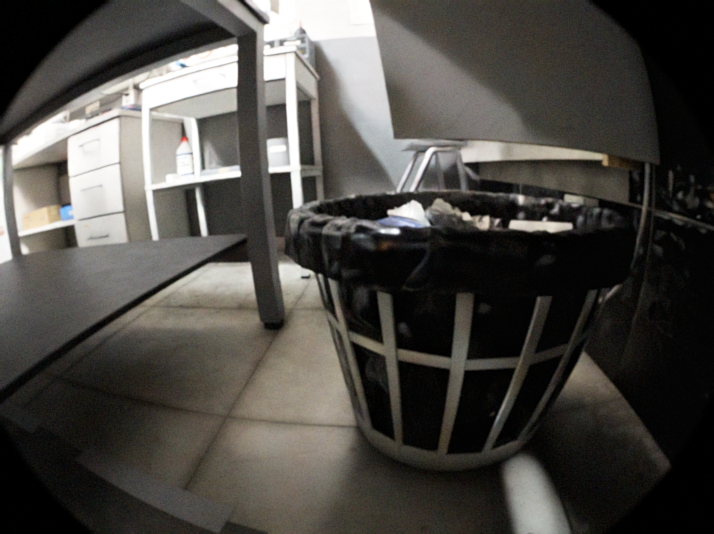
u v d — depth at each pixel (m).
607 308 0.500
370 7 0.293
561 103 0.311
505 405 0.284
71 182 1.045
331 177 1.447
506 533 0.238
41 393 0.457
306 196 1.485
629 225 0.228
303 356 0.666
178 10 0.416
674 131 0.259
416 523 0.279
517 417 0.338
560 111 0.315
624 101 0.291
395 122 0.345
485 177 1.288
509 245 0.201
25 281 0.487
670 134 0.270
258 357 0.665
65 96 0.632
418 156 1.308
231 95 1.046
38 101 0.579
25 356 0.213
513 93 0.316
